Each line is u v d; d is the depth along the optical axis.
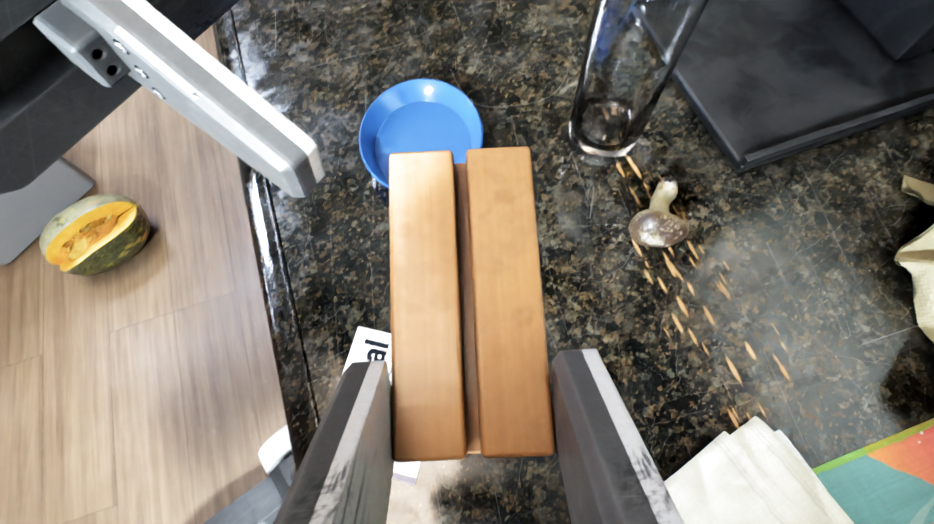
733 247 0.349
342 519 0.065
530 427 0.098
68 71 0.113
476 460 0.302
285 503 0.065
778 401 0.307
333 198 0.382
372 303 0.346
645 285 0.341
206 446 1.187
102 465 1.181
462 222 0.117
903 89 0.381
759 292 0.335
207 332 1.302
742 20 0.418
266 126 0.100
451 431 0.098
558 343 0.328
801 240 0.349
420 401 0.100
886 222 0.351
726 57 0.403
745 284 0.338
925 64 0.390
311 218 0.376
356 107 0.416
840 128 0.360
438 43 0.441
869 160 0.371
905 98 0.378
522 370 0.101
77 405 1.242
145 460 1.181
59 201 1.427
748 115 0.379
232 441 1.188
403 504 0.294
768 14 0.419
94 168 1.535
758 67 0.397
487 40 0.439
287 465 0.961
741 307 0.332
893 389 0.306
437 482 0.298
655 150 0.385
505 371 0.101
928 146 0.374
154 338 1.303
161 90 0.111
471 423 0.106
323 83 0.429
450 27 0.448
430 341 0.103
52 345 1.309
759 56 0.401
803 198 0.362
